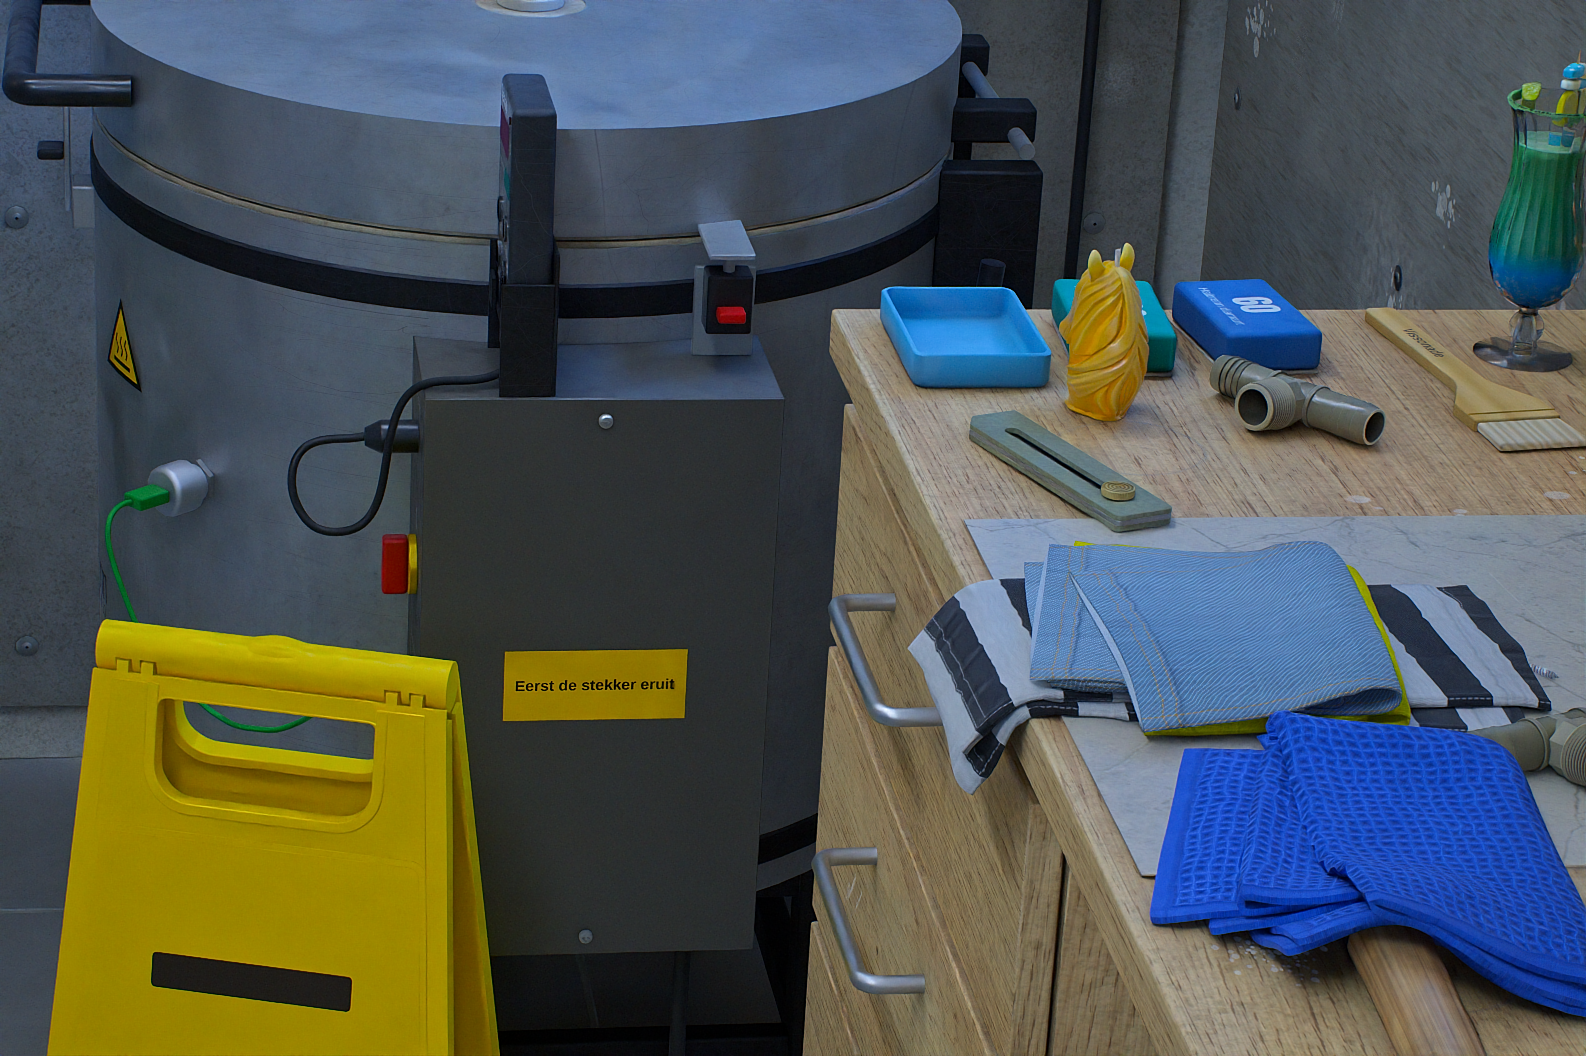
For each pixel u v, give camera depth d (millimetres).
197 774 2349
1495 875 1506
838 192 2598
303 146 2517
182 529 2690
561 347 2537
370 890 2280
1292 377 2025
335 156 2511
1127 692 1666
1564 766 1627
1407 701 1672
